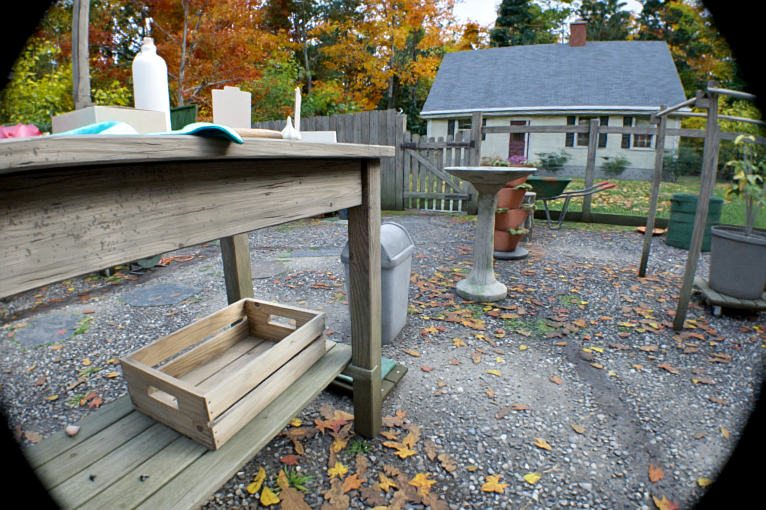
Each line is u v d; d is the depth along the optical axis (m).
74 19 2.011
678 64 24.799
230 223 0.494
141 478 0.562
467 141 4.815
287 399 0.799
